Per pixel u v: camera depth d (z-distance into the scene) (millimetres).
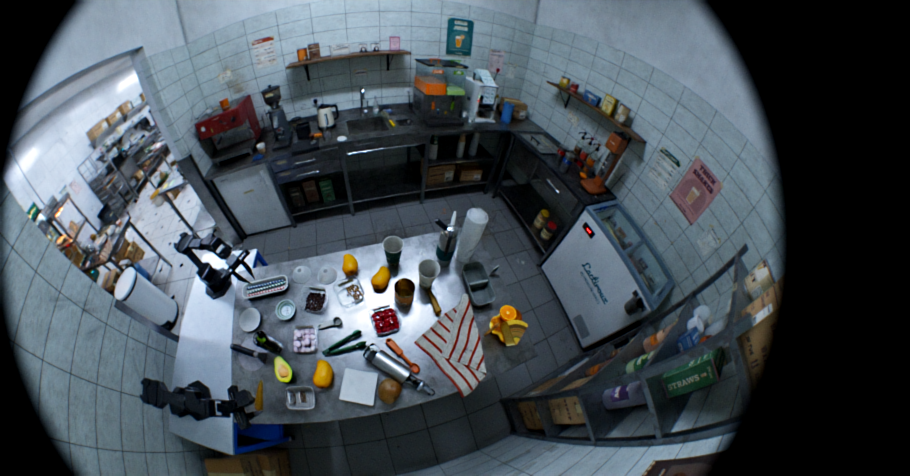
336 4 1260
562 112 1771
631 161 1173
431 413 1327
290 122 2034
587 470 345
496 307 931
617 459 285
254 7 1053
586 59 1202
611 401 521
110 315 509
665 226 952
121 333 549
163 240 2322
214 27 1036
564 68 1496
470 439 1178
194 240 759
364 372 753
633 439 294
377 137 1822
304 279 1013
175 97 1078
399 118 2064
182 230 2430
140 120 3095
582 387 621
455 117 2030
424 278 901
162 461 403
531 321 1714
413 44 1700
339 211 2541
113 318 523
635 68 785
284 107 1904
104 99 1737
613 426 477
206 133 1434
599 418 526
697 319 336
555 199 2247
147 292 1327
